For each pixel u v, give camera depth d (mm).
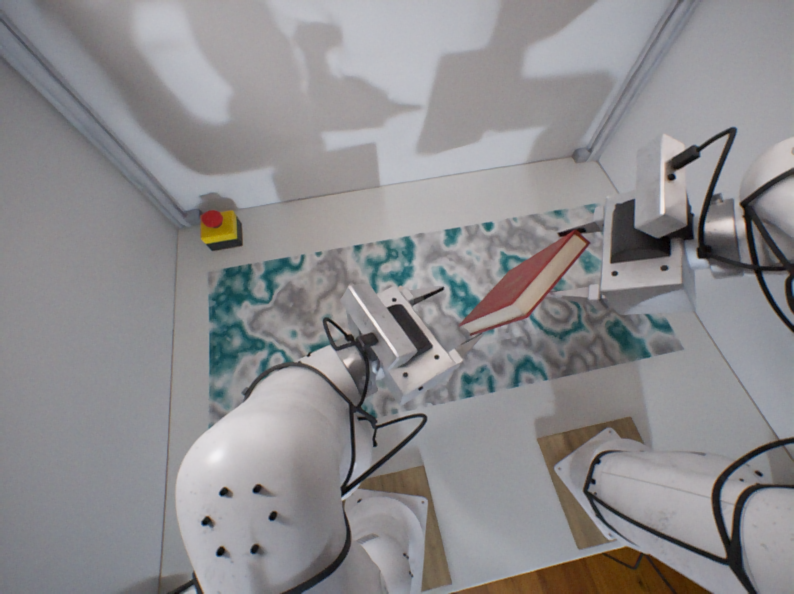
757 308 638
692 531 252
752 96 579
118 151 645
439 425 662
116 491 516
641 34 687
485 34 623
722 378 701
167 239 797
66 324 493
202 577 161
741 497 230
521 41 648
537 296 423
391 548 361
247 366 708
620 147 866
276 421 187
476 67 675
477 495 613
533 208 882
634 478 324
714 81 629
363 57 615
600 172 935
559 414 671
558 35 653
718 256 315
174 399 681
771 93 555
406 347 339
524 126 831
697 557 250
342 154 795
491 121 798
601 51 700
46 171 519
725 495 240
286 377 292
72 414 473
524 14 608
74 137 588
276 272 801
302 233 848
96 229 588
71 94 566
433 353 421
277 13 533
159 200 773
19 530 387
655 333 741
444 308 763
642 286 343
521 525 594
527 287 420
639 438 644
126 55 543
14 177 469
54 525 423
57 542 423
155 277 721
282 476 169
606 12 635
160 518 590
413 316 442
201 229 788
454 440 651
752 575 213
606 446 569
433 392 688
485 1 577
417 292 484
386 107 712
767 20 543
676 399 683
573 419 667
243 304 767
